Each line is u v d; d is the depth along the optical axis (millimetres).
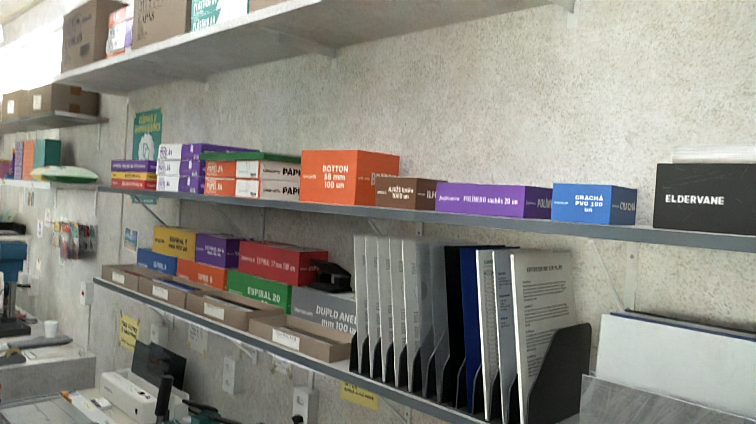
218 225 2176
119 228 2792
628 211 1009
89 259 3079
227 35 1665
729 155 854
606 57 1161
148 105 2632
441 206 1172
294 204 1412
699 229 852
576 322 1187
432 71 1474
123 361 2736
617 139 1140
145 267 2291
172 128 2461
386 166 1425
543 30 1260
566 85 1219
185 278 2087
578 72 1201
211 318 1693
